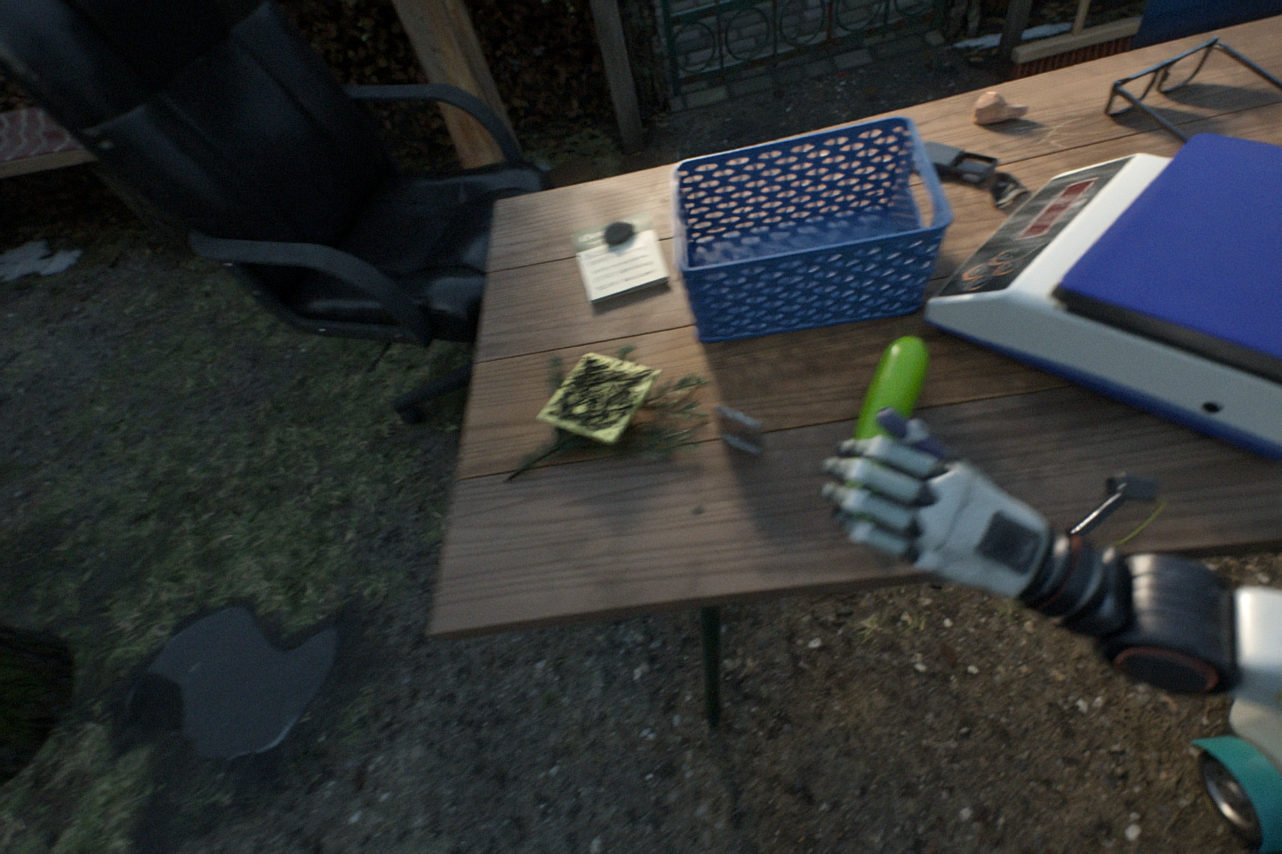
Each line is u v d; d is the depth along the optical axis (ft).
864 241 1.977
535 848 3.739
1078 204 2.063
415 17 5.772
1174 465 1.774
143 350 7.312
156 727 4.657
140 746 4.599
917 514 1.420
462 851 3.809
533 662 4.359
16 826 4.453
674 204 2.288
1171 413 1.790
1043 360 1.947
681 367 2.331
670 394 2.218
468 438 2.329
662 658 4.199
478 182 4.765
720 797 3.694
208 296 7.737
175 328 7.481
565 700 4.156
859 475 1.481
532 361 2.504
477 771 4.037
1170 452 1.797
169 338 7.387
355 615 4.852
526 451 2.240
